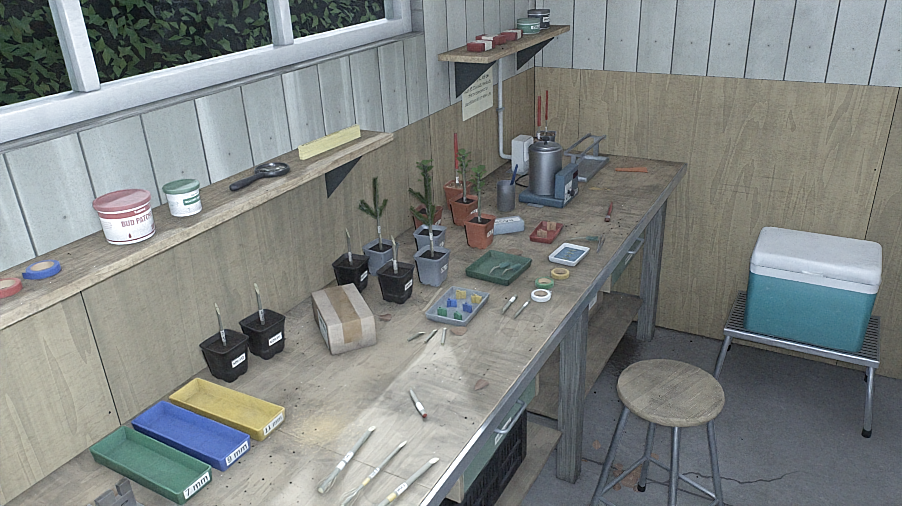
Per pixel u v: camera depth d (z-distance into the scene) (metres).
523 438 2.251
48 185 1.315
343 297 1.856
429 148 2.521
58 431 1.423
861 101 2.635
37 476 1.400
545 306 1.938
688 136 3.001
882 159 2.675
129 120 1.441
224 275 1.750
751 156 2.906
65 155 1.334
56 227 1.343
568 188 2.597
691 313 3.316
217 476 1.386
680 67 2.908
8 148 1.239
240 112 1.702
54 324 1.375
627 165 2.999
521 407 1.668
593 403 2.906
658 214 3.035
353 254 2.078
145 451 1.457
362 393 1.612
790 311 2.658
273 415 1.542
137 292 1.532
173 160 1.554
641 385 2.020
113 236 1.339
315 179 1.994
